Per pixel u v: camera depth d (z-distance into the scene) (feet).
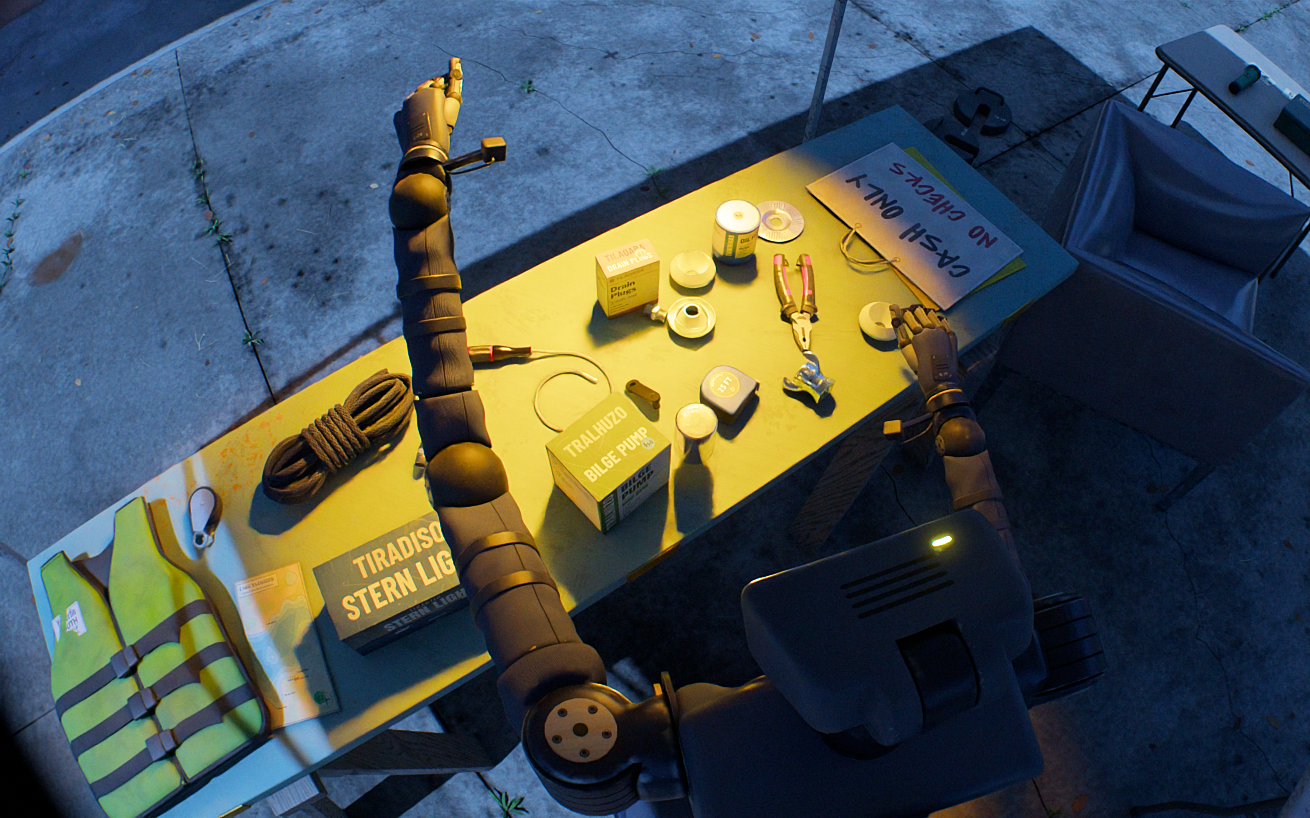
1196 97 11.793
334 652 2.938
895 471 6.976
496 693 5.224
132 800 2.045
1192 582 6.763
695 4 10.638
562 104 8.986
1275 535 7.206
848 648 1.448
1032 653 2.267
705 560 6.204
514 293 4.262
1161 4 13.663
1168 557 6.887
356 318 6.832
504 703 2.061
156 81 8.204
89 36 8.585
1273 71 8.157
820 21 10.864
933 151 5.562
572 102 9.032
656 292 4.318
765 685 1.992
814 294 4.626
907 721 1.397
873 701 1.426
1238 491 7.455
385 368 3.719
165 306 6.383
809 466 6.866
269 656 2.812
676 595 5.987
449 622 3.169
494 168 8.223
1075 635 2.325
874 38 10.836
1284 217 6.631
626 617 5.803
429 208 2.631
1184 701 6.039
